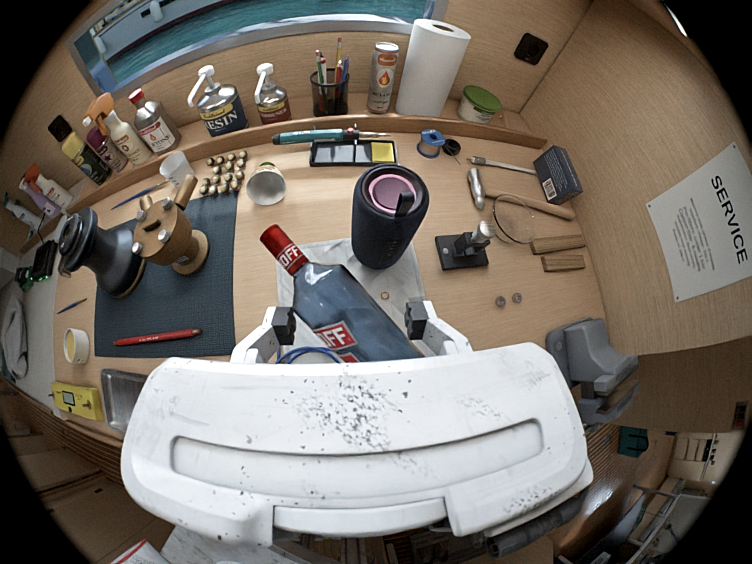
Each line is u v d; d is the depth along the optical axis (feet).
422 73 1.150
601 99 0.919
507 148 1.640
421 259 1.281
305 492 0.182
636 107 0.662
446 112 1.665
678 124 0.394
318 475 0.199
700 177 0.377
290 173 1.340
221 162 1.280
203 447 0.199
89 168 0.923
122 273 0.903
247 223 1.229
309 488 0.186
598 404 0.894
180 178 1.263
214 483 0.168
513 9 0.774
